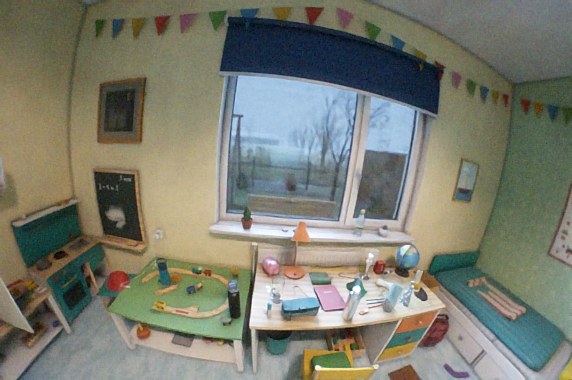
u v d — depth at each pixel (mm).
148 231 1374
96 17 788
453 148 1460
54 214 947
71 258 953
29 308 473
